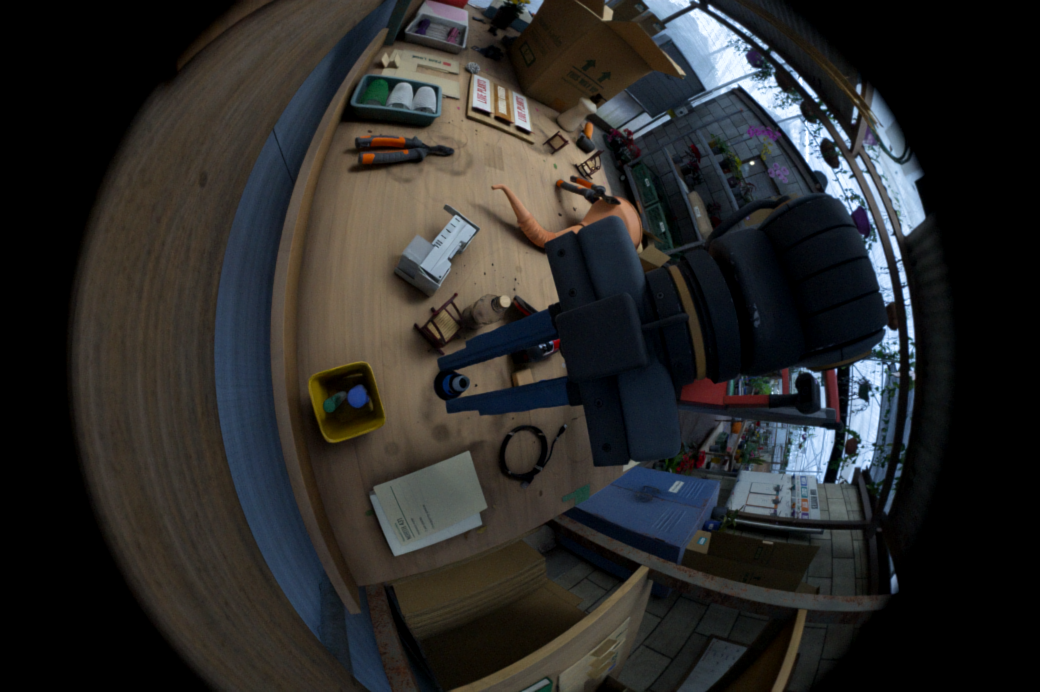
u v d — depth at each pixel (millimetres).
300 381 248
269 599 77
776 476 1343
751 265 72
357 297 297
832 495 712
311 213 254
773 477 1356
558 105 571
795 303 66
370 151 298
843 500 567
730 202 1912
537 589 551
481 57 447
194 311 79
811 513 701
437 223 366
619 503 1348
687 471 1992
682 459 1933
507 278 433
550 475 454
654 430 106
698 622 573
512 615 465
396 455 311
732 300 80
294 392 224
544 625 412
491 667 281
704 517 1019
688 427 3130
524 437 428
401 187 332
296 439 205
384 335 316
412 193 343
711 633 464
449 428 357
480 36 456
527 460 428
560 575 1261
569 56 365
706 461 3230
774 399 478
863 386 860
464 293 386
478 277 402
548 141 524
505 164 454
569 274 130
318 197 258
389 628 215
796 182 1100
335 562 197
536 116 536
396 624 798
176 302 58
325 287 272
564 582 1193
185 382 69
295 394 227
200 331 89
